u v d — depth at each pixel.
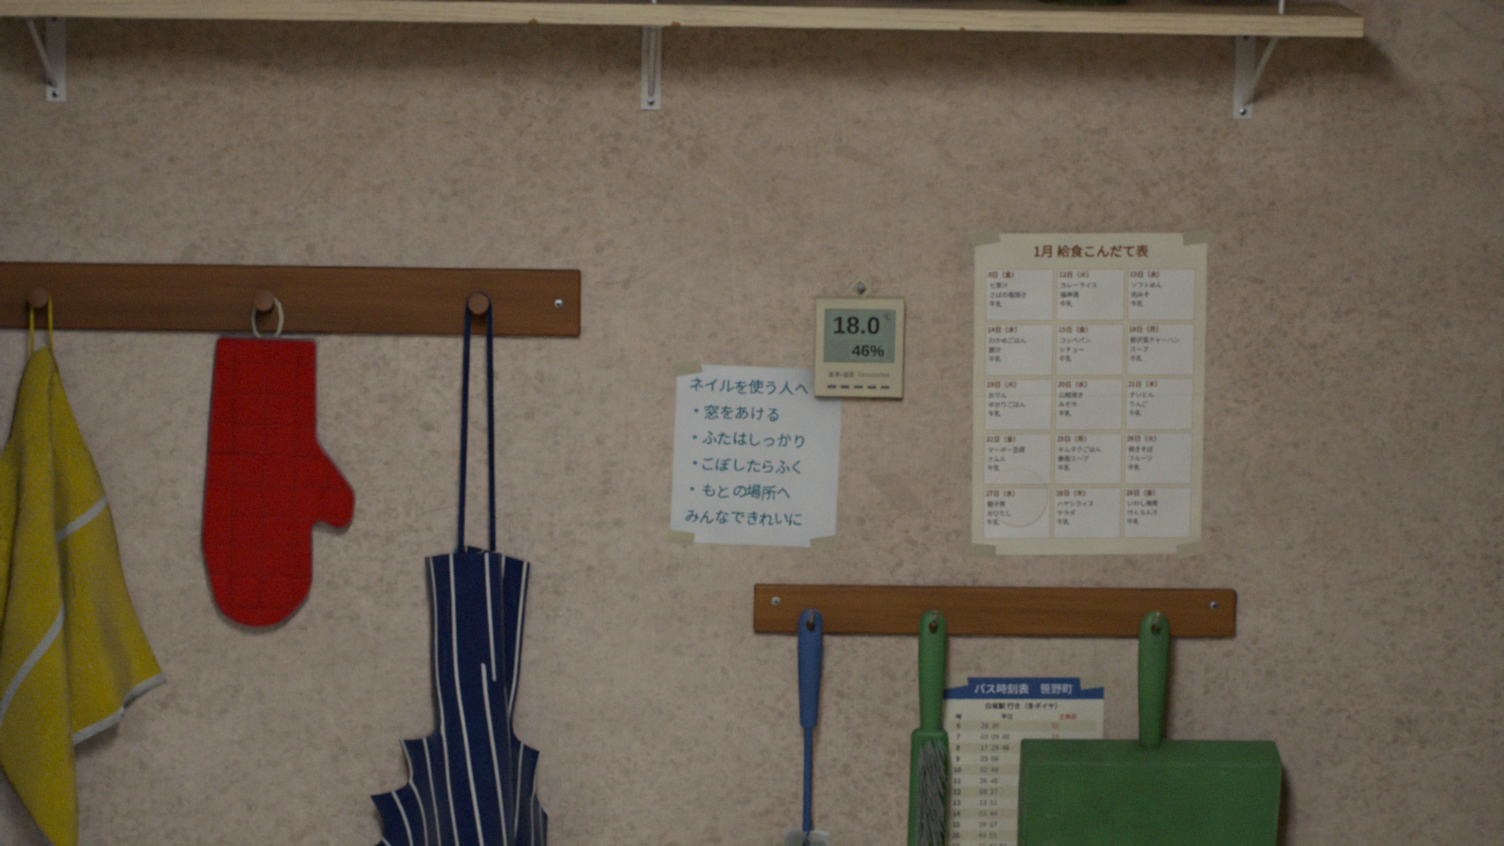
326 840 4.037
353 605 3.998
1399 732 4.051
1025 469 3.994
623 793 4.038
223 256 3.936
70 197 3.922
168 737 4.014
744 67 3.920
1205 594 4.008
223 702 4.010
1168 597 4.007
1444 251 3.971
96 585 3.938
